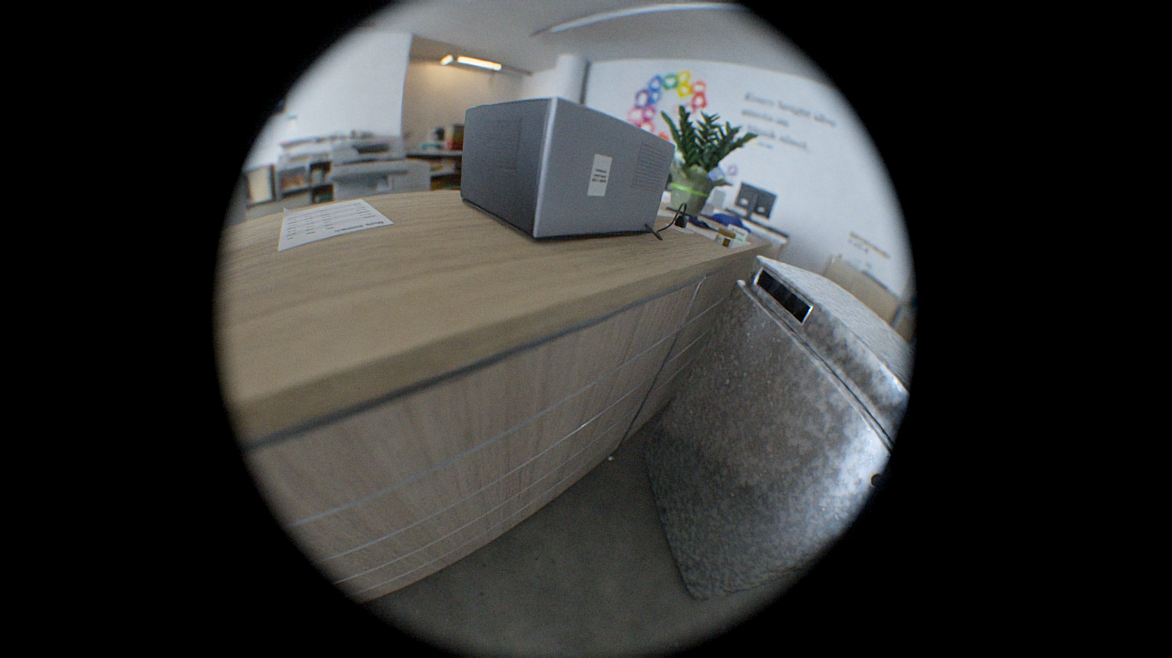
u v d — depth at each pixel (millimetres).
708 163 1126
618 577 698
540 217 403
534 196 396
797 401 450
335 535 234
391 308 227
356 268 276
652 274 413
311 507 191
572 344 379
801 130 3453
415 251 339
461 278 296
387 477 259
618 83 6111
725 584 497
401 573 425
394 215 469
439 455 305
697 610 572
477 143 491
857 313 489
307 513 189
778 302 571
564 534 819
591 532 837
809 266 4172
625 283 364
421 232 404
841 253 3591
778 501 435
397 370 194
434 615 487
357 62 3910
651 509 934
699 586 586
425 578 585
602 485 1008
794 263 4404
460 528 477
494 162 457
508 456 432
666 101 5374
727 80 4132
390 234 380
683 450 835
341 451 199
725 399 683
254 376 123
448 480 348
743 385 622
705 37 3249
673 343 757
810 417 411
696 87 4707
